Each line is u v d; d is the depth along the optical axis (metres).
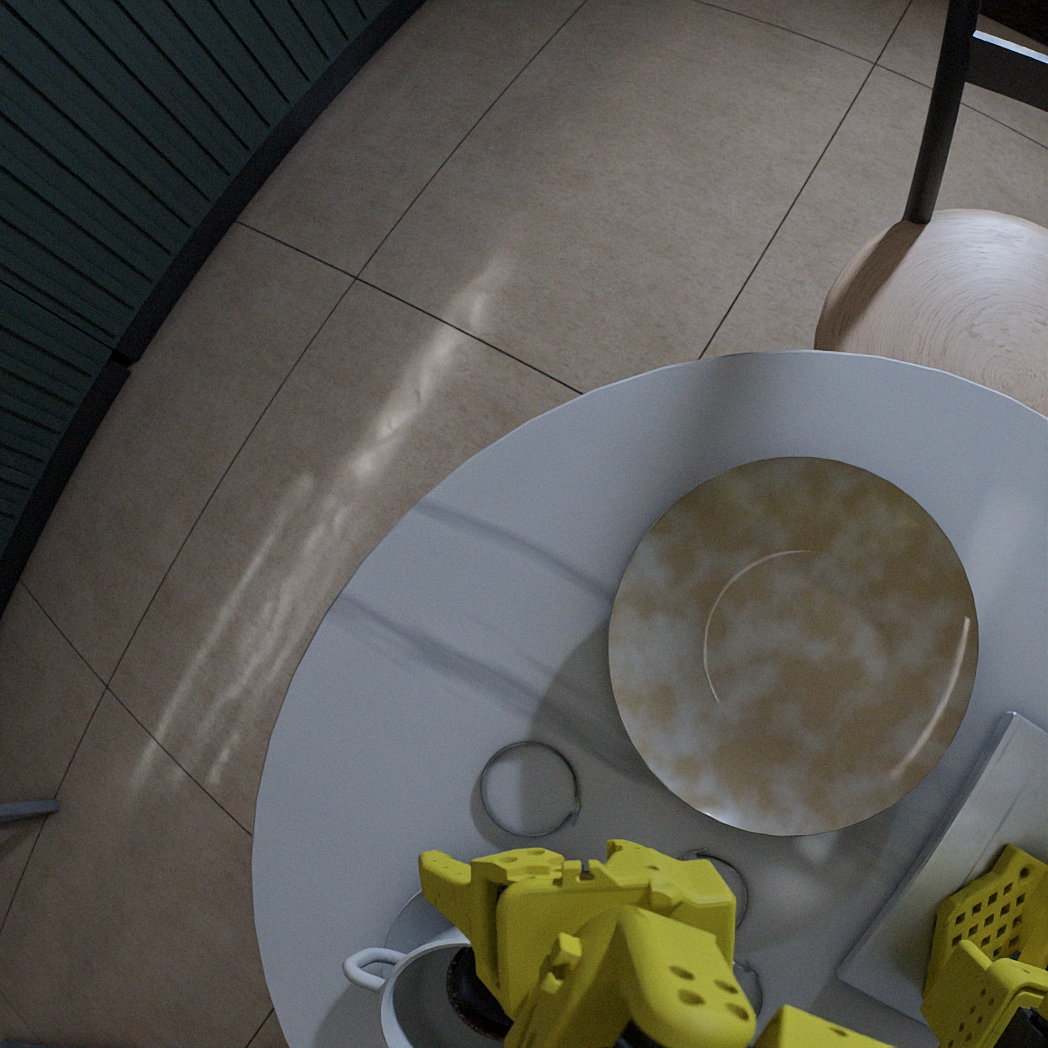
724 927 0.181
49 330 1.159
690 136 1.242
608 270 1.216
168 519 1.314
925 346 0.620
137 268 1.258
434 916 0.347
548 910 0.182
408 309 1.287
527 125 1.326
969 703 0.323
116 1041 1.110
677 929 0.147
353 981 0.297
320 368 1.302
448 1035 0.314
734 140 1.221
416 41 1.458
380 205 1.358
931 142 0.558
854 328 0.638
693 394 0.389
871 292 0.641
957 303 0.620
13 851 1.256
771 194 1.182
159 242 1.270
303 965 0.367
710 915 0.181
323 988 0.362
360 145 1.411
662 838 0.344
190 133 1.186
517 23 1.404
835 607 0.345
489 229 1.287
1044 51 1.120
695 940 0.143
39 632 1.344
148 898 1.161
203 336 1.391
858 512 0.344
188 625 1.255
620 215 1.235
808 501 0.352
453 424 1.217
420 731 0.383
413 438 1.228
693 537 0.360
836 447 0.366
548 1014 0.149
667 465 0.384
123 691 1.261
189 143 1.202
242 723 1.190
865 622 0.340
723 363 0.389
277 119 1.344
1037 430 0.341
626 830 0.349
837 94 1.198
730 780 0.331
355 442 1.252
